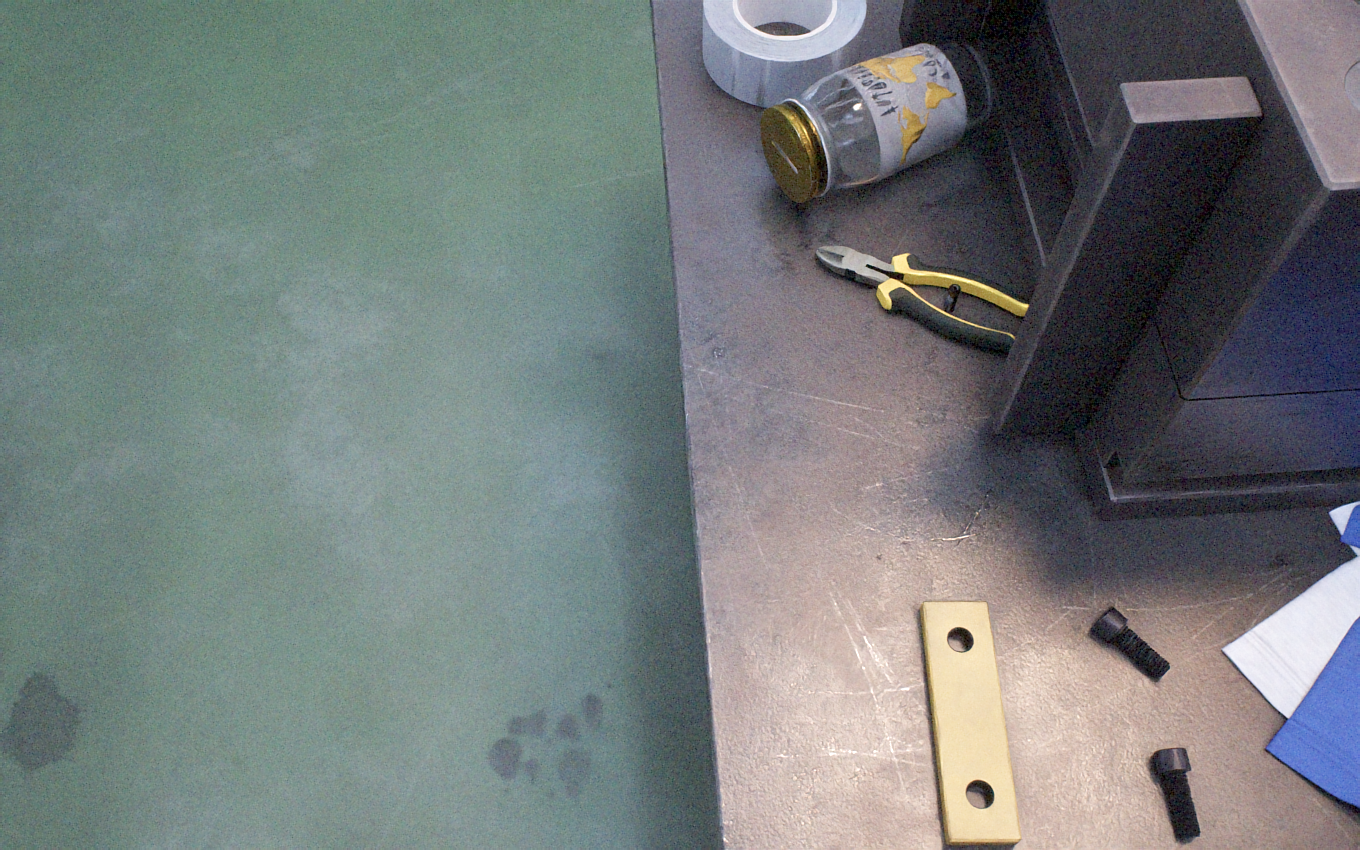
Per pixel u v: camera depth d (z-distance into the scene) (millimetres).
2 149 1901
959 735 674
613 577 1511
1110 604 728
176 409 1645
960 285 845
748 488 771
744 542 751
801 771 676
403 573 1515
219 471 1594
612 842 1343
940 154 922
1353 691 689
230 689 1437
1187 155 547
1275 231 525
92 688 1439
